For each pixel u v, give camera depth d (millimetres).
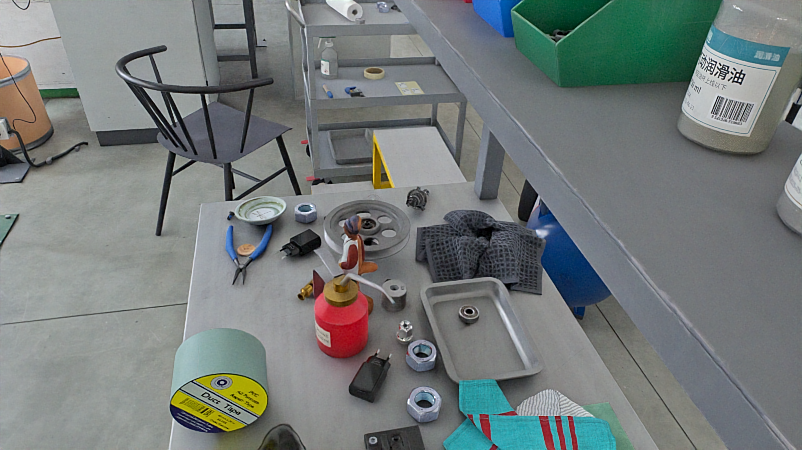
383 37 3329
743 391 216
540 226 1811
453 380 735
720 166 360
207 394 637
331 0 2364
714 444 1623
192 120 2180
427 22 609
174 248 2243
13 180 2576
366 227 946
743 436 218
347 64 2670
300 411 715
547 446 668
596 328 1983
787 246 292
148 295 2021
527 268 952
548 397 739
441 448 681
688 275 270
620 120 411
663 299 259
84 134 2985
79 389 1683
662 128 403
